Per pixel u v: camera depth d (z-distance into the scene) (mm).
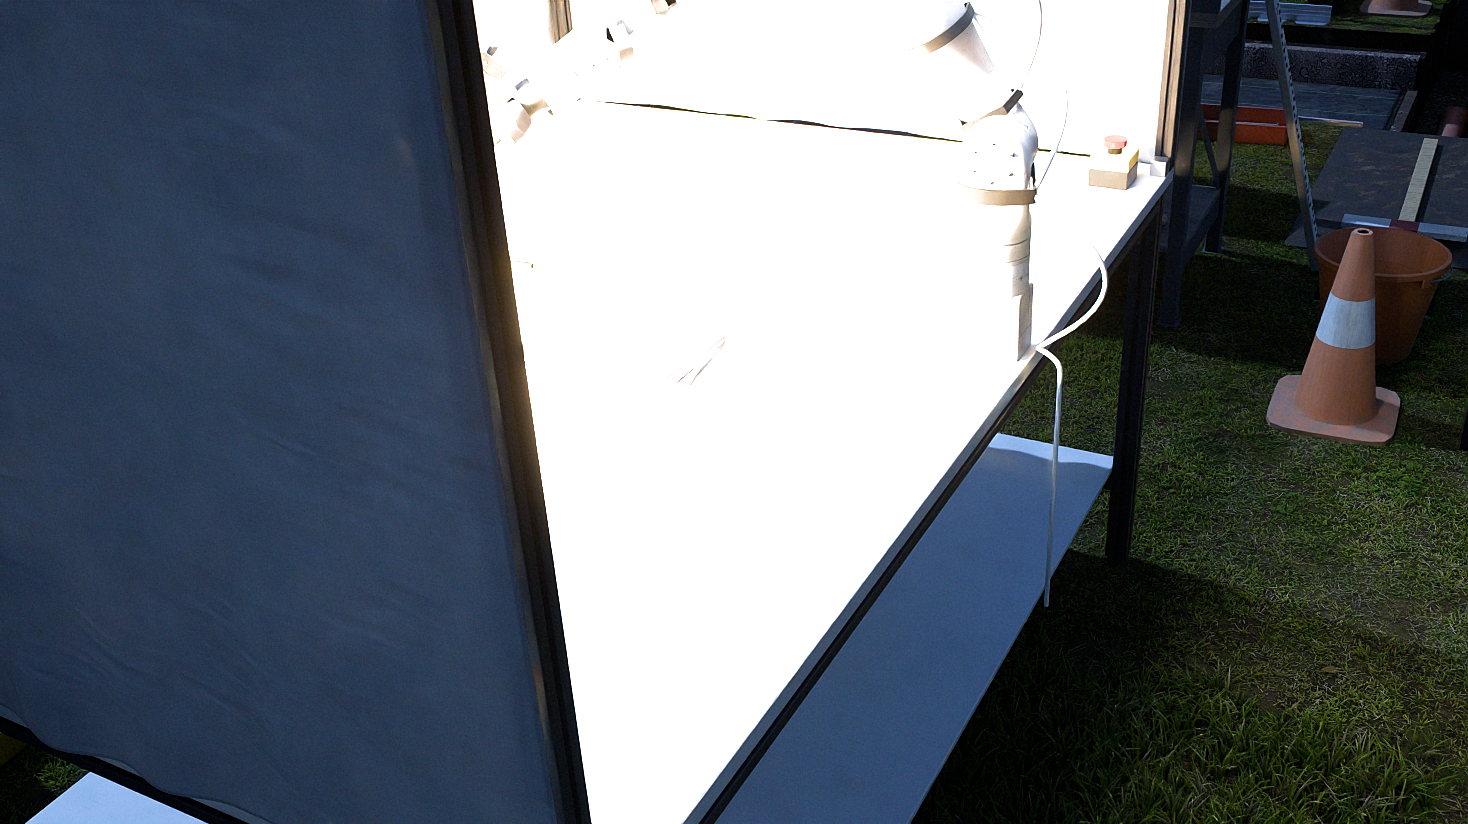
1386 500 3113
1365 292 3251
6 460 1216
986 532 2691
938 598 2526
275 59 840
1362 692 2586
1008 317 1939
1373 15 6369
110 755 1378
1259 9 6422
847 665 2383
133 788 1436
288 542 1045
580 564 1615
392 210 855
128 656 1255
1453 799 2359
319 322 927
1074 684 2582
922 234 2375
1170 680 2615
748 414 1888
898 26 1809
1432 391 3504
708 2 2891
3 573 1289
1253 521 3071
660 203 2568
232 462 1035
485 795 1091
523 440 940
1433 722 2516
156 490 1126
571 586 1580
